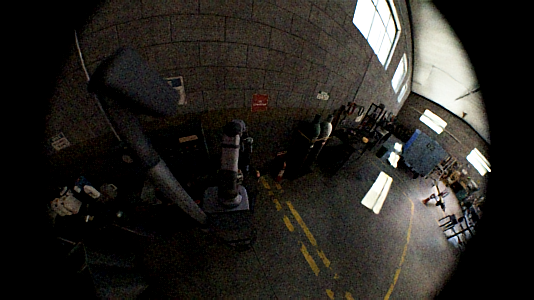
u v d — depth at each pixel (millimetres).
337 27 764
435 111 3726
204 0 352
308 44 854
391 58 1445
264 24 619
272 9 536
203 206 540
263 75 948
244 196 630
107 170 671
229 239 657
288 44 804
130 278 388
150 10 242
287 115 1434
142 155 147
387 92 2558
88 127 380
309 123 1571
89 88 52
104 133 508
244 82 925
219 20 494
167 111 137
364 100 2115
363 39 944
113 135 575
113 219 505
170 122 839
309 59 984
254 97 1067
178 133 806
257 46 740
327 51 971
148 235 923
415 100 5144
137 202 647
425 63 1554
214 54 659
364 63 1290
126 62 56
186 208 307
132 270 527
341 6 572
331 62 1096
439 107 3315
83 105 281
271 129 1483
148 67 83
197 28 476
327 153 2764
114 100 76
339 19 691
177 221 1147
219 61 712
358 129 2807
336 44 928
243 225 428
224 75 810
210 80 785
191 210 331
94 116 387
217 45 620
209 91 843
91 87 50
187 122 925
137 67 70
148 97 99
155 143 742
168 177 215
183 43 505
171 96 134
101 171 625
